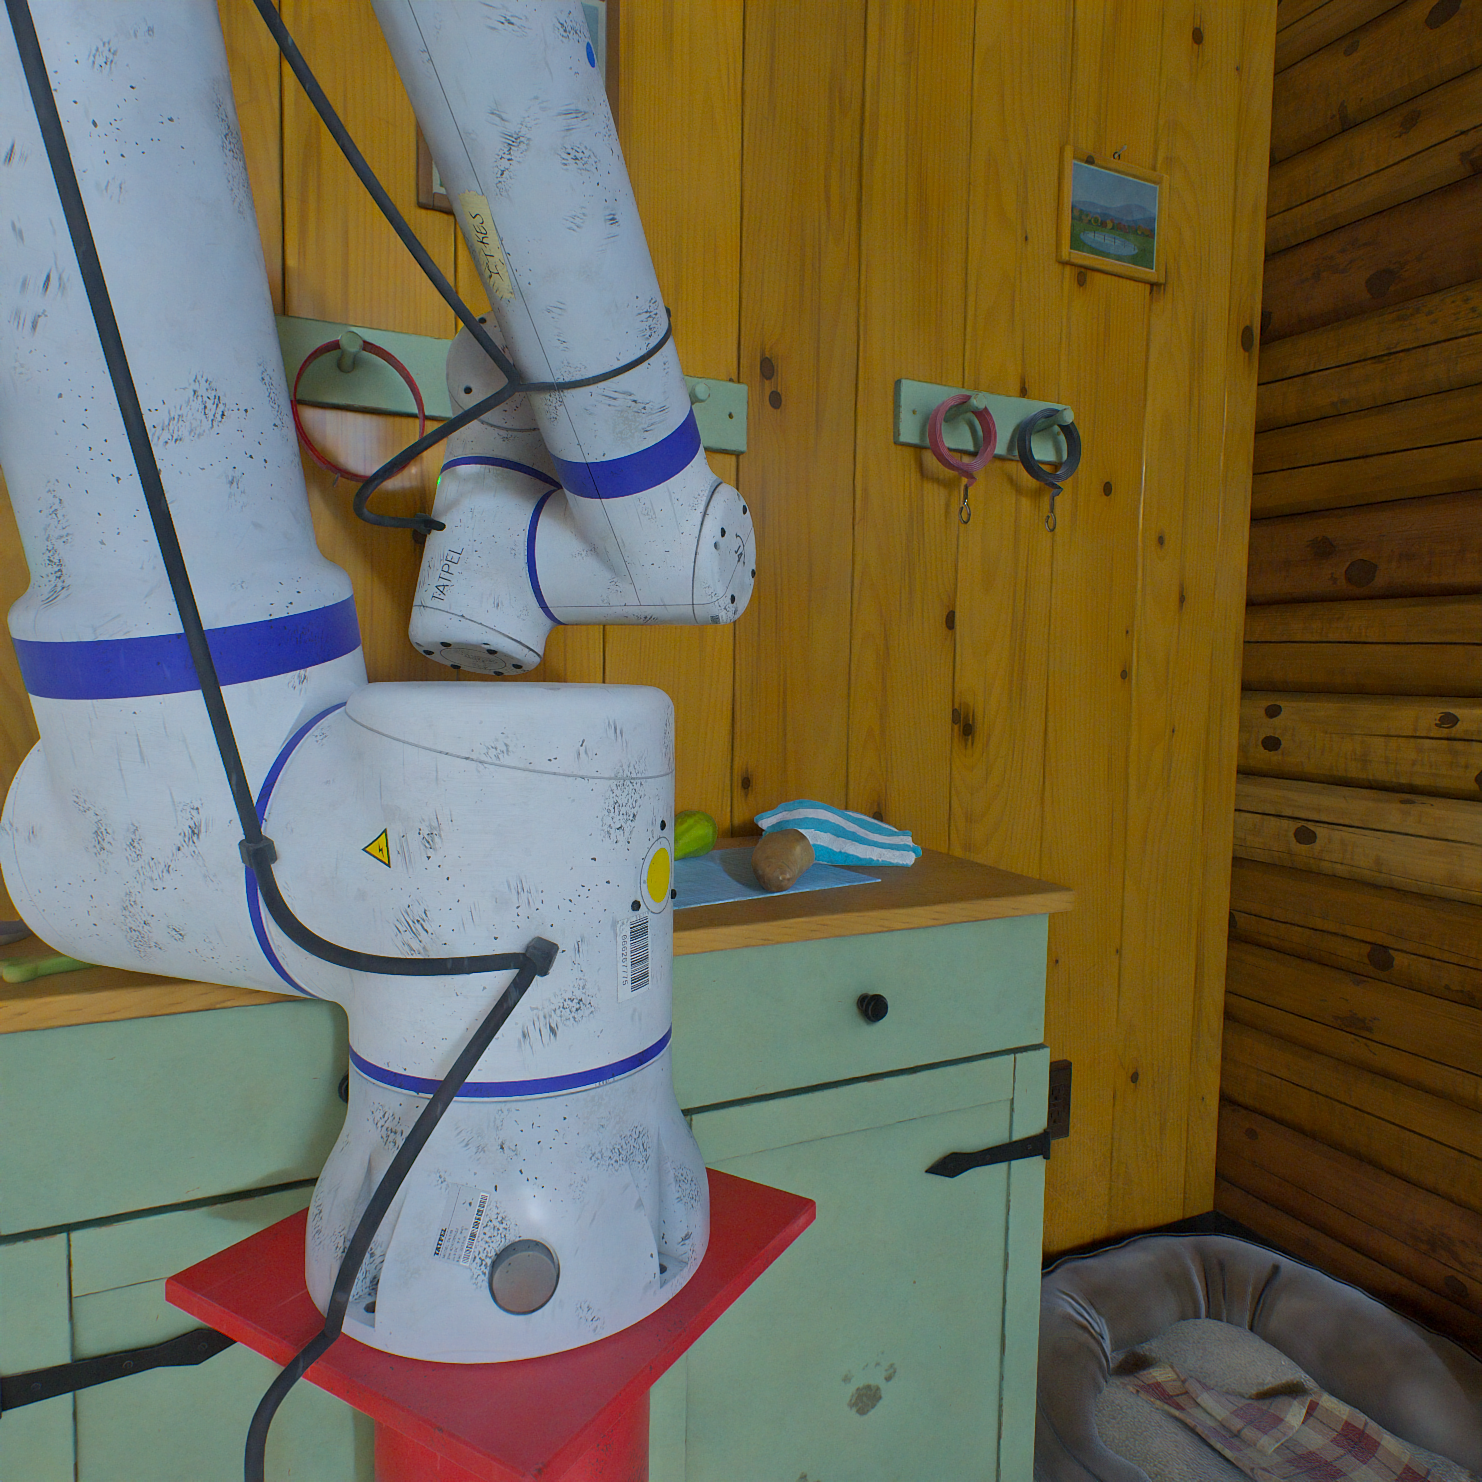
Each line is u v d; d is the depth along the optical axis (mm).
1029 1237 1127
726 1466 986
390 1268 438
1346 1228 1688
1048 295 1589
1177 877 1808
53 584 472
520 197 527
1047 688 1651
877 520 1486
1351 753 1663
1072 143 1587
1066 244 1579
